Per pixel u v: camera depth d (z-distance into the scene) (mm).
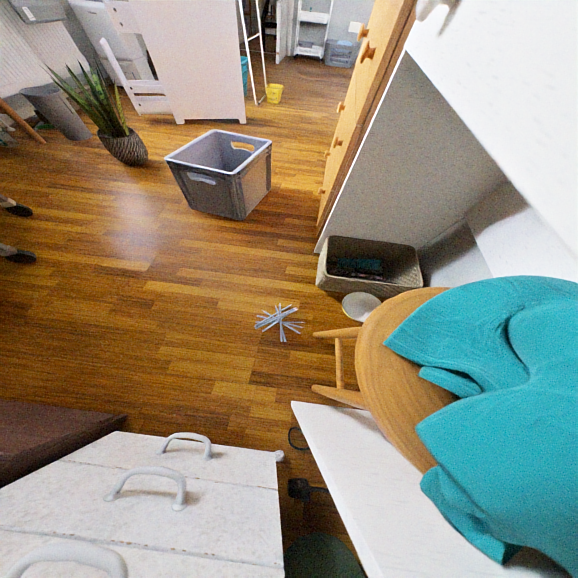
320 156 1323
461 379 170
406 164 440
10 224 828
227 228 899
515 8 108
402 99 336
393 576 114
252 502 286
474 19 140
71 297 672
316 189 1112
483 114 113
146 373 563
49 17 1165
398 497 187
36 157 1103
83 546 165
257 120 1577
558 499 101
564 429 109
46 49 1282
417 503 182
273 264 804
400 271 742
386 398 196
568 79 76
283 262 814
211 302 695
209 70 1208
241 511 268
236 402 539
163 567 189
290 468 474
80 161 1110
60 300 663
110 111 970
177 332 631
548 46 86
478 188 472
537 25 94
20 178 995
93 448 367
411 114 354
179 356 593
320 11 2522
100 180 1028
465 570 124
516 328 170
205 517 251
